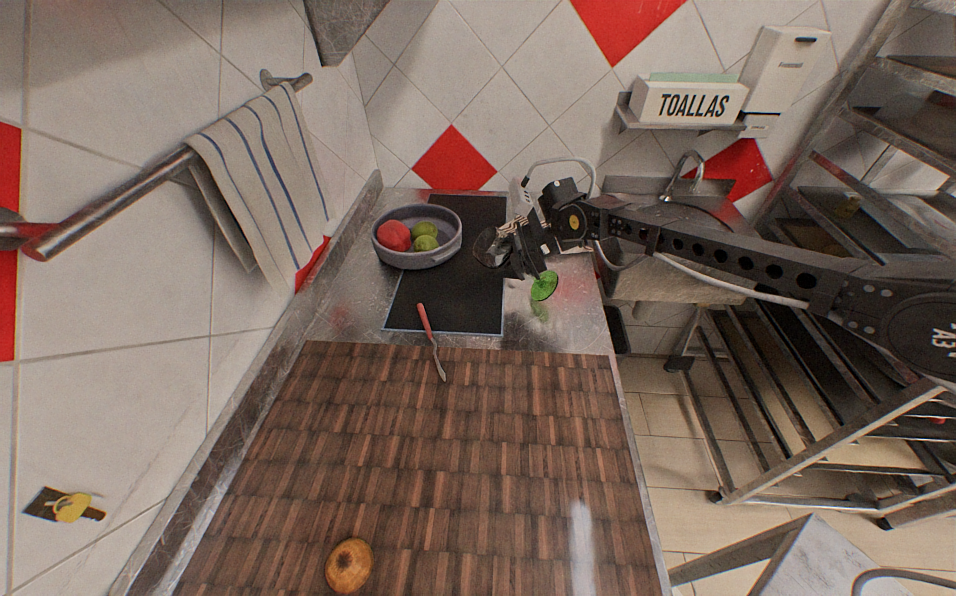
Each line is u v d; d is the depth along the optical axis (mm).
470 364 657
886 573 360
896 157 1020
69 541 346
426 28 868
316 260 784
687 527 1229
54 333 327
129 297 391
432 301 770
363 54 915
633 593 426
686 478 1342
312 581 433
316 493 502
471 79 941
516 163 1098
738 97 814
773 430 1060
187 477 461
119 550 393
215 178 405
